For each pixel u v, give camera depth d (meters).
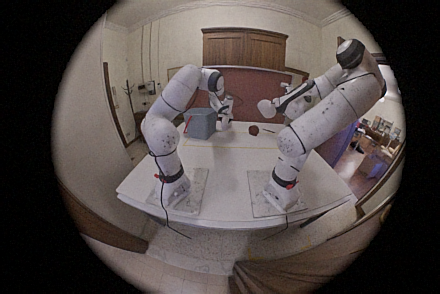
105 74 0.983
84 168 0.236
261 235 0.704
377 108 2.501
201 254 0.534
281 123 1.470
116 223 0.351
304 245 0.510
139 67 1.548
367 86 0.083
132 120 2.077
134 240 0.372
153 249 0.463
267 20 1.088
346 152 1.875
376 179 0.785
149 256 0.387
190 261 0.457
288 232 0.682
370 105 0.093
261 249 0.576
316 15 0.679
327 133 0.202
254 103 1.344
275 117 1.428
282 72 1.089
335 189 0.404
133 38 1.128
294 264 0.161
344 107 0.146
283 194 0.364
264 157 0.746
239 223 0.339
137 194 0.387
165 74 1.696
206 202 0.423
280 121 1.455
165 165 0.342
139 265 0.267
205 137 0.948
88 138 0.281
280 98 0.463
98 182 0.321
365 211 0.426
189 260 0.464
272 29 1.183
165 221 0.764
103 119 0.389
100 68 0.264
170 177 0.373
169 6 0.787
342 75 0.184
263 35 0.919
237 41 1.000
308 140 0.224
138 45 1.259
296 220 0.316
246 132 1.146
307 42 1.192
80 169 0.207
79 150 0.215
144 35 1.155
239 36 0.955
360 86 0.097
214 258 0.512
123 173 0.563
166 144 0.253
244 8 0.981
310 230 0.631
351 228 0.284
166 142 0.250
